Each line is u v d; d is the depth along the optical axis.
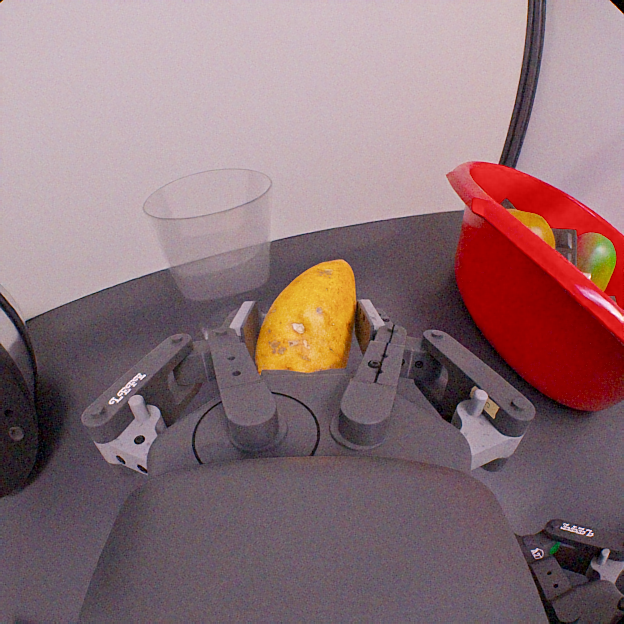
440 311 0.284
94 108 0.158
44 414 0.176
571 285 0.119
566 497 0.131
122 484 0.152
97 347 0.237
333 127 0.283
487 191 0.318
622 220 0.232
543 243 0.136
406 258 0.351
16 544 0.079
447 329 0.267
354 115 0.279
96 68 0.130
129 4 0.094
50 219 0.204
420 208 0.439
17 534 0.087
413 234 0.399
